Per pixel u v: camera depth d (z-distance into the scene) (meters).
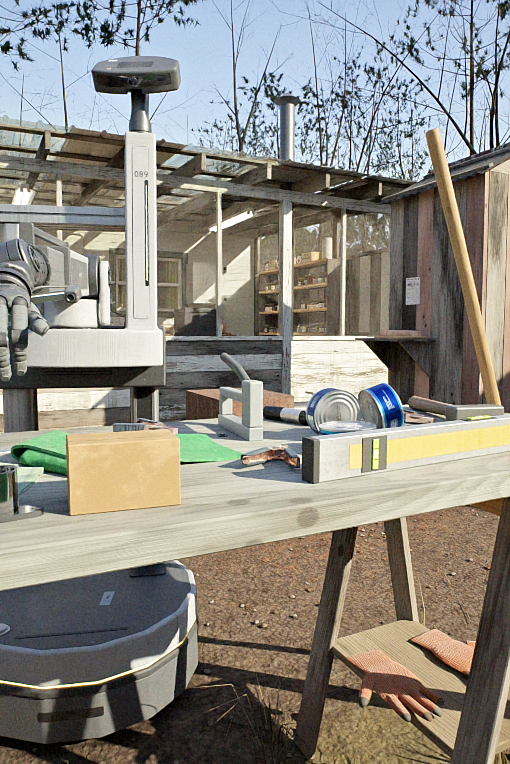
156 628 1.285
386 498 0.621
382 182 5.437
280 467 0.732
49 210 1.492
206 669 1.520
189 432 0.986
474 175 3.468
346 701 1.395
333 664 1.555
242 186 5.052
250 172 5.088
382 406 0.904
